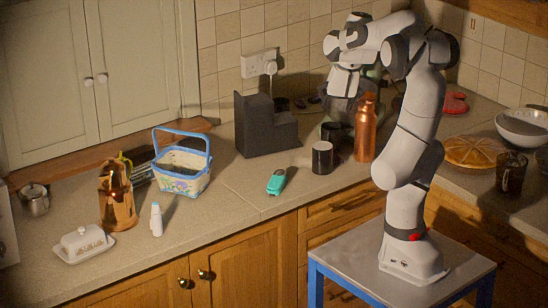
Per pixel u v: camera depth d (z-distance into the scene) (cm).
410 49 235.2
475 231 308.9
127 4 303.5
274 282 315.1
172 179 294.3
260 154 323.5
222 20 327.7
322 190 304.8
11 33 282.5
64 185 307.3
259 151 322.8
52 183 308.6
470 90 370.9
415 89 236.0
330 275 269.1
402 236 259.3
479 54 360.6
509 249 297.9
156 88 324.2
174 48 321.1
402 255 260.6
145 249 272.8
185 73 326.0
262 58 341.7
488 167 305.2
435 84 234.1
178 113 333.6
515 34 342.3
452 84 377.0
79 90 304.9
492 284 270.2
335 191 314.9
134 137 322.1
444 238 279.3
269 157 323.0
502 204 293.0
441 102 237.6
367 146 315.5
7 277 261.1
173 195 300.5
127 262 267.0
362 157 317.8
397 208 256.5
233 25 331.7
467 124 344.1
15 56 286.3
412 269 260.1
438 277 260.1
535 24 293.6
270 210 293.3
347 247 275.7
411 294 254.7
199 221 286.2
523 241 292.1
